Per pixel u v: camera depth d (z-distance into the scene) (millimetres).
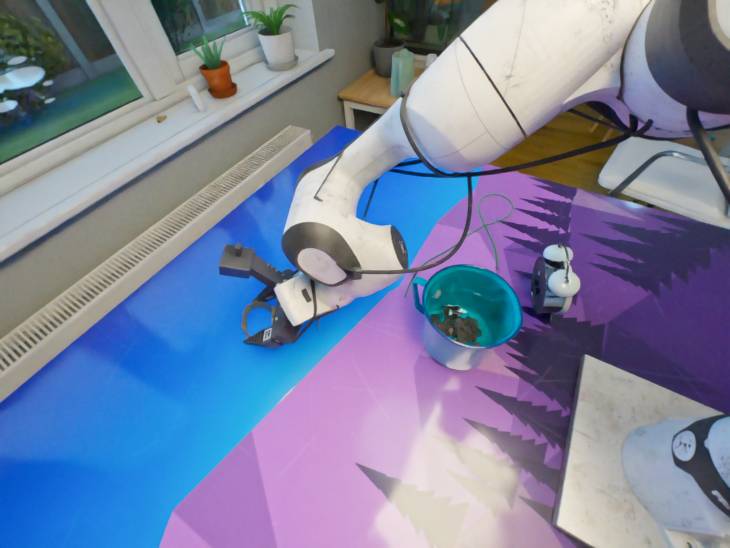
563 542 420
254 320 660
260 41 1086
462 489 462
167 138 859
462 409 532
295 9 1174
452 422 520
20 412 560
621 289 667
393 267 413
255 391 567
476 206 854
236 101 987
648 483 417
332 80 1387
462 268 557
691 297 647
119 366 608
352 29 1379
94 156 817
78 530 450
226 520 451
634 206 827
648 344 588
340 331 635
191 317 672
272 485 476
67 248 745
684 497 374
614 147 2328
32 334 673
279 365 596
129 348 632
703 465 347
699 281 671
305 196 404
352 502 459
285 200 907
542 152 2326
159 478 488
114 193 792
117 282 754
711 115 187
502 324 555
